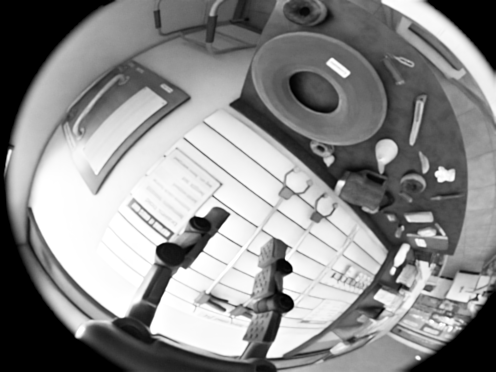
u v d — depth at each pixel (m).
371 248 0.686
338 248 0.600
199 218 0.070
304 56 0.192
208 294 0.369
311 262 0.549
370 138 0.340
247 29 0.637
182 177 0.436
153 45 0.398
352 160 0.469
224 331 0.393
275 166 0.542
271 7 0.389
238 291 0.444
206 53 0.521
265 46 0.213
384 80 0.177
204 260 0.427
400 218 0.505
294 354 0.405
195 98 0.493
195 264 0.415
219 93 0.527
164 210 0.406
